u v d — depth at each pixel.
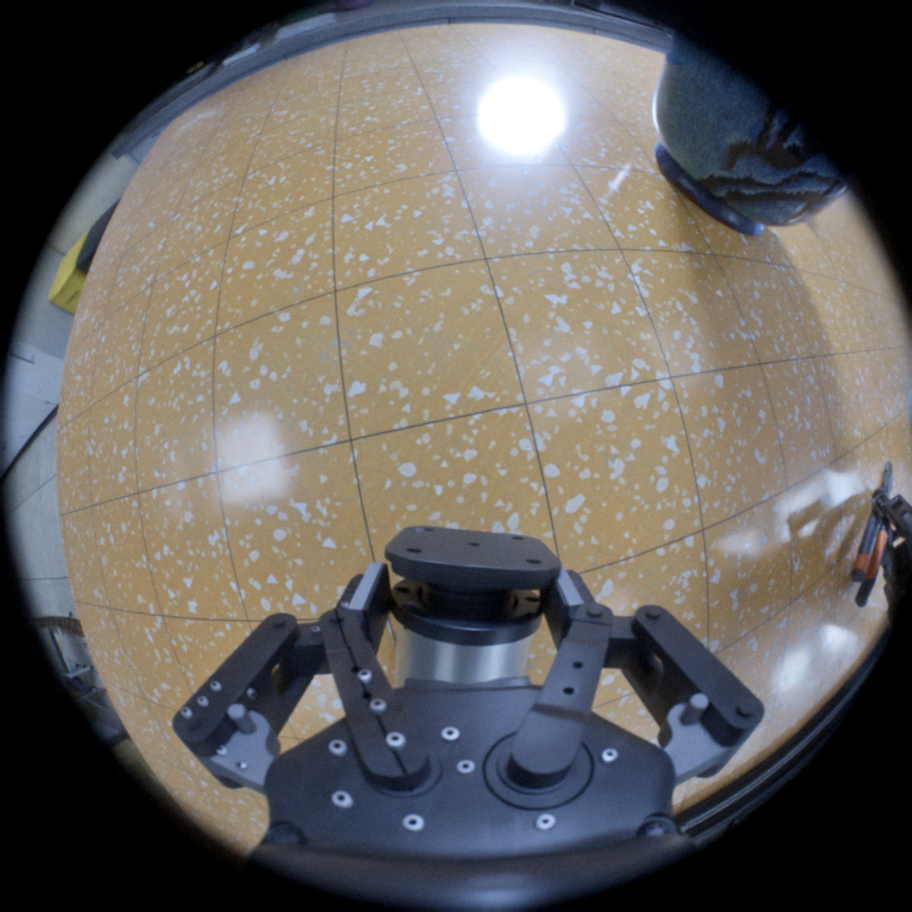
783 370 0.192
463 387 0.190
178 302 0.201
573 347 0.192
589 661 0.069
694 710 0.050
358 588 0.115
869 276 0.216
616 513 0.181
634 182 0.211
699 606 0.173
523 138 0.217
